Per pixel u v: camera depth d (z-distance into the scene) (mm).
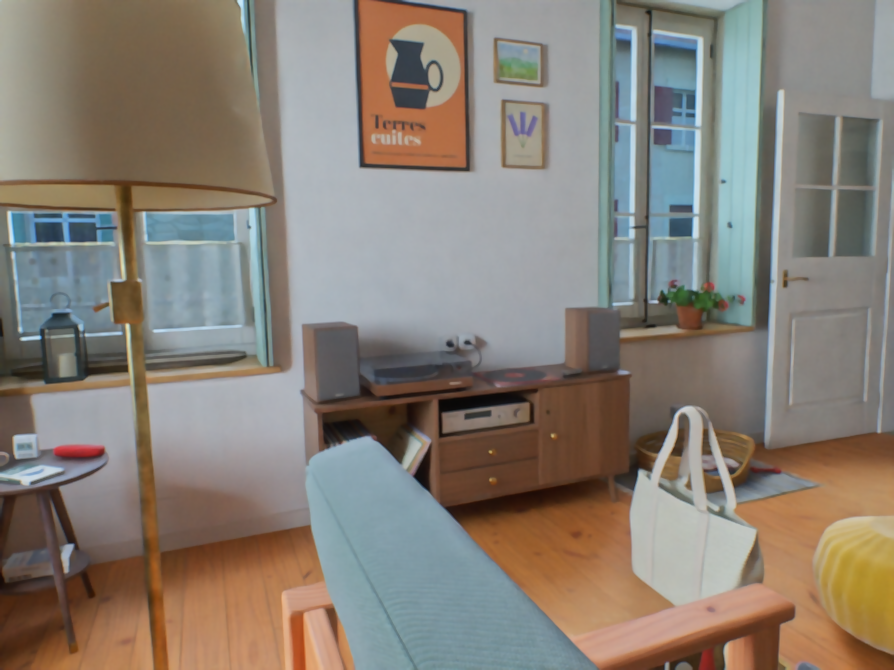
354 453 638
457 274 2985
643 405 3502
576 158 3176
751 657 1043
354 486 558
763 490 3095
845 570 1855
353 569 459
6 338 2573
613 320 2929
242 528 2695
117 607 2172
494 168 3005
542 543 2589
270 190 852
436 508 488
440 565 405
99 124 658
